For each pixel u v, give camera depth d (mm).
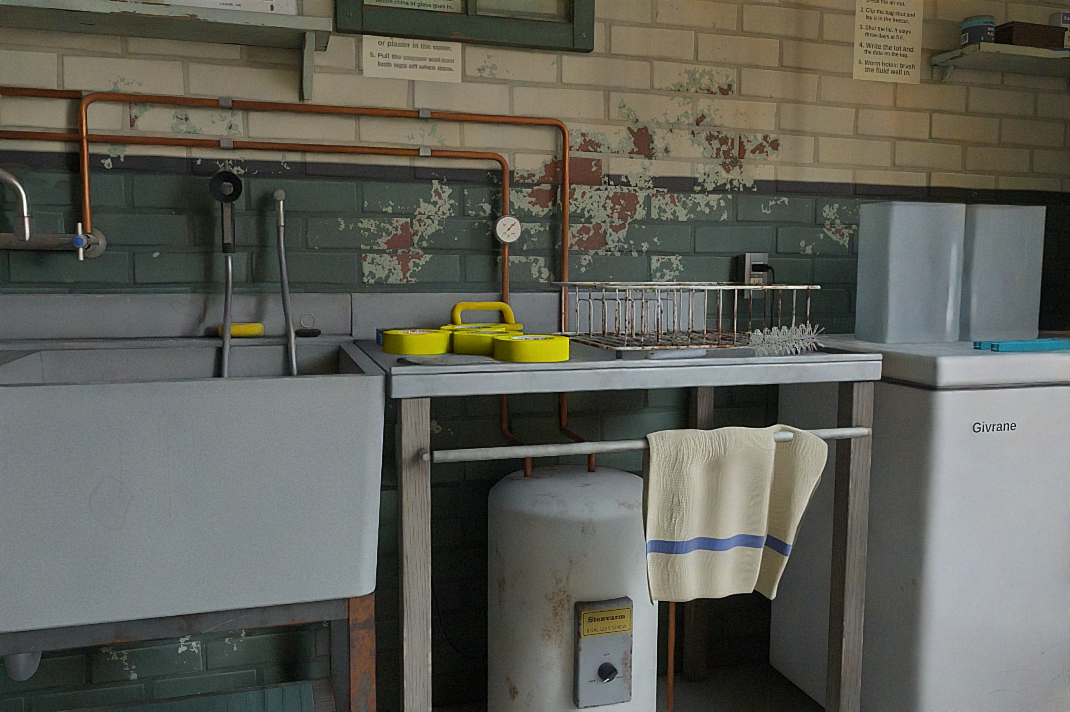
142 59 1733
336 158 1856
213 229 1799
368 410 1290
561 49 1957
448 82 1909
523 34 1909
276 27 1641
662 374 1419
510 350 1479
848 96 2203
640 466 2133
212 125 1781
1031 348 1742
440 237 1936
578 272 2037
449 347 1631
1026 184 2389
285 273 1784
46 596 1199
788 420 2075
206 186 1787
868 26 2193
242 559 1268
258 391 1240
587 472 1857
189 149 1774
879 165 2249
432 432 1974
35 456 1168
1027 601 1729
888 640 1754
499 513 1704
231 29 1657
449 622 2029
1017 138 2365
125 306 1736
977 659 1706
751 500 1451
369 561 1329
